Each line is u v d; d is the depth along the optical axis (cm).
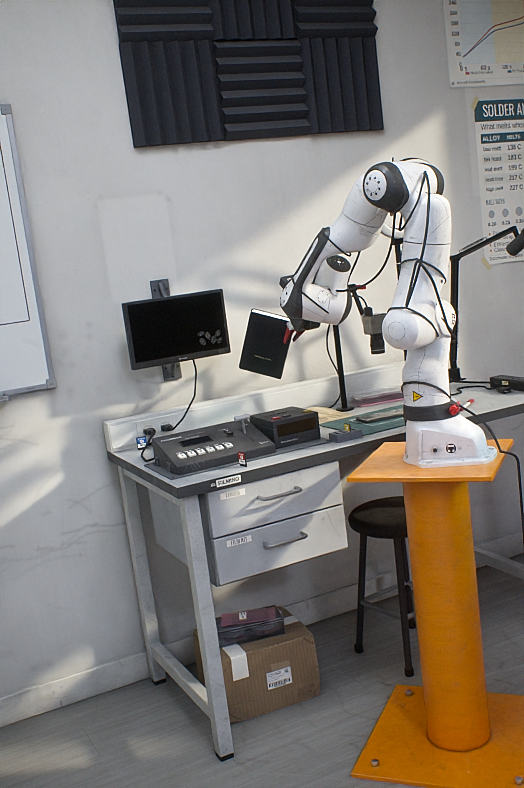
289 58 287.9
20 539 267.1
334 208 303.1
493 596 316.9
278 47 284.7
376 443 245.1
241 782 226.0
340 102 296.1
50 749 252.9
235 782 226.3
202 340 273.6
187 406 280.7
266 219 292.4
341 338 309.2
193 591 230.2
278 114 287.3
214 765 234.9
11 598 267.6
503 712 240.4
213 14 275.4
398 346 206.8
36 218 260.2
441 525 215.4
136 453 264.9
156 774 234.2
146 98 269.1
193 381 286.6
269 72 286.4
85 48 261.7
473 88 323.4
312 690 261.8
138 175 272.2
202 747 244.1
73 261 266.1
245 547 231.8
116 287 272.6
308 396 297.6
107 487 277.4
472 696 223.3
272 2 282.9
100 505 277.0
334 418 276.0
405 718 243.5
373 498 321.4
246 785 224.5
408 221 206.9
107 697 278.9
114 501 278.9
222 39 277.5
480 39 322.2
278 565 236.7
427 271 203.5
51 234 262.5
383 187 203.8
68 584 274.9
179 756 241.2
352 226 219.9
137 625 286.2
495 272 335.8
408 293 203.6
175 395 284.4
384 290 315.0
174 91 273.2
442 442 212.6
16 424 263.4
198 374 287.1
